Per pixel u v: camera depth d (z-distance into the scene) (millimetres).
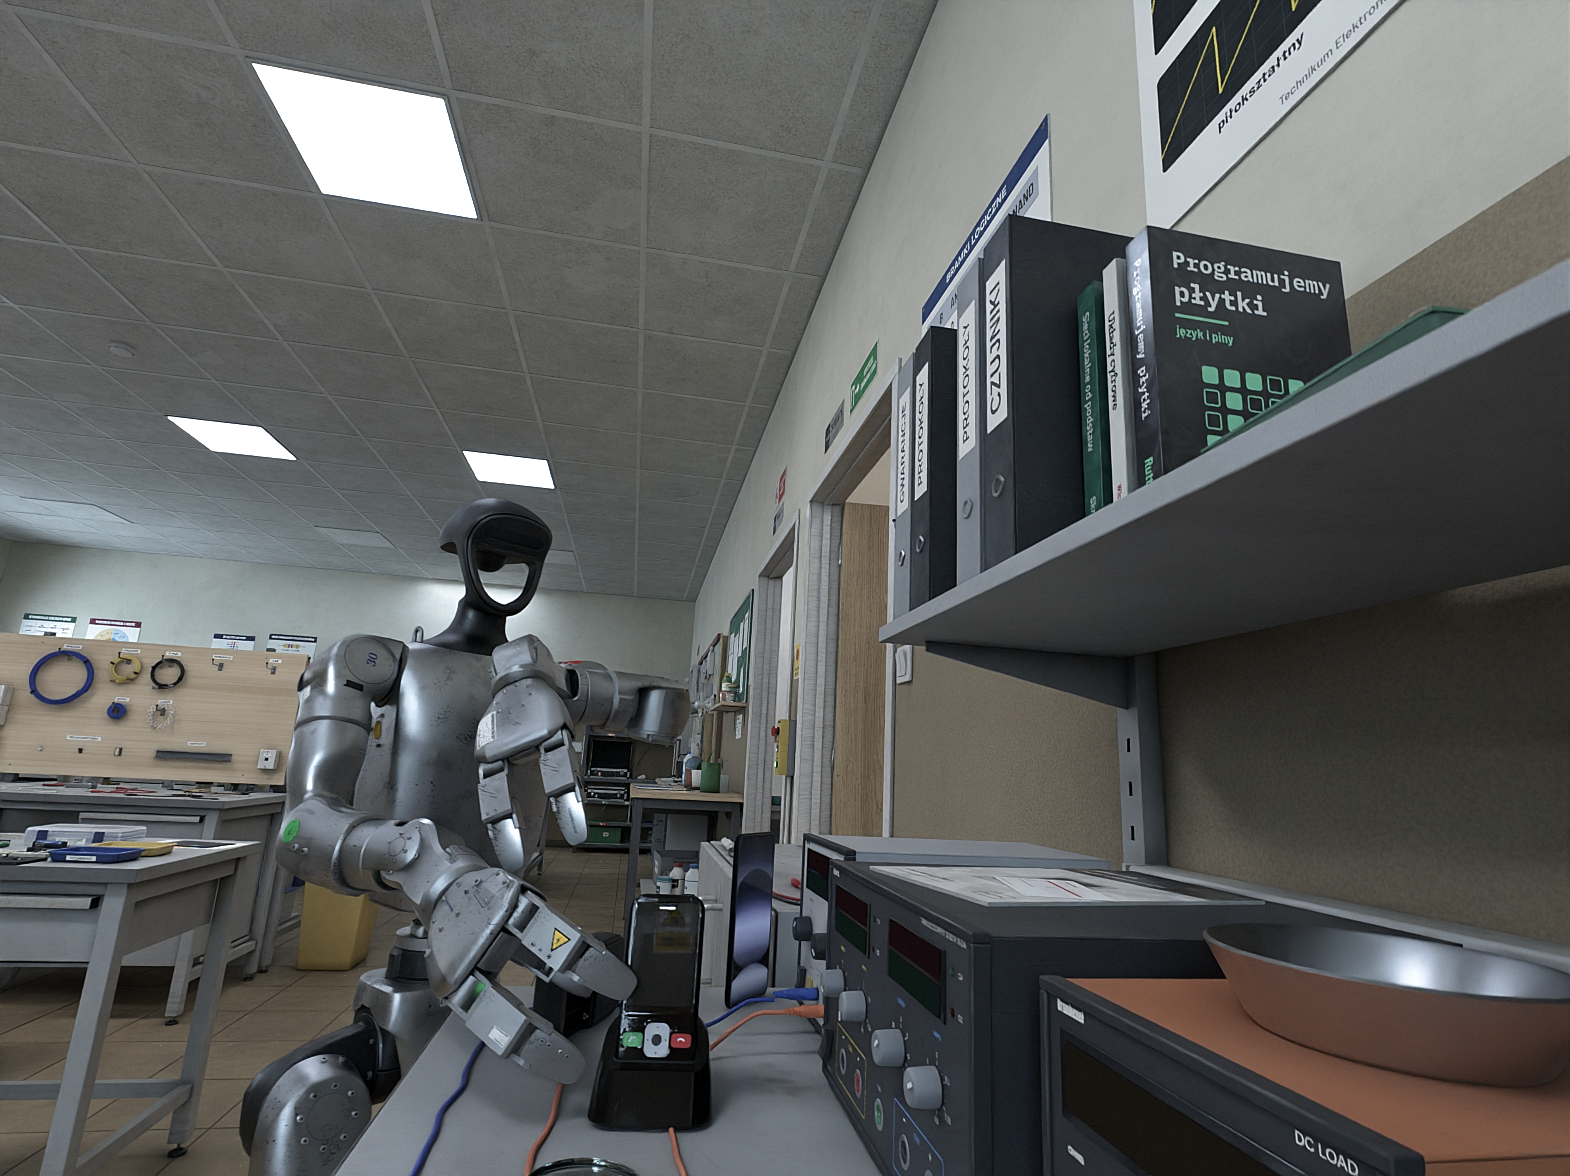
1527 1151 181
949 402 828
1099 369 617
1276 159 806
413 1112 494
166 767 3345
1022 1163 332
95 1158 1566
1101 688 912
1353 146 714
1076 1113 285
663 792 3975
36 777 4715
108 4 2146
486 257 3153
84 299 3619
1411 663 616
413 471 5631
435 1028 799
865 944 500
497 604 911
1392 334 334
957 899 447
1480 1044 219
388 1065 773
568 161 2622
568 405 4440
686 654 9484
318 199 2867
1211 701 827
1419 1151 178
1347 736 665
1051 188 1290
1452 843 573
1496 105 590
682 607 9597
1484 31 605
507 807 646
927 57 2057
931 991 388
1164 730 896
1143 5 1065
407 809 806
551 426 4735
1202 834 822
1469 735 568
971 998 343
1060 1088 299
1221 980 330
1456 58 625
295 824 687
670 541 7058
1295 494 397
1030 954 352
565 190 2757
